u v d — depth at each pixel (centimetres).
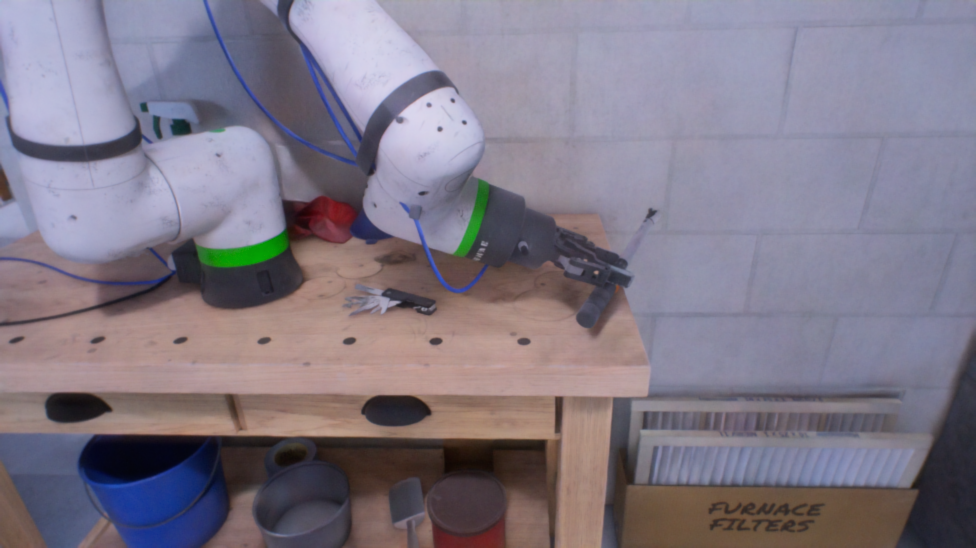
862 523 135.2
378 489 133.2
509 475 136.0
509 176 118.0
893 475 130.1
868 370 134.8
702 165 115.2
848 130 110.9
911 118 109.4
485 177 118.3
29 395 85.7
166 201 73.3
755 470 129.7
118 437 122.2
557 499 94.3
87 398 84.7
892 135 111.0
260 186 83.4
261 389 76.1
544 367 72.6
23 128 60.7
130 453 124.9
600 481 86.7
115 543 121.8
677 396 140.5
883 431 135.9
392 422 81.3
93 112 61.9
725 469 131.7
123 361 75.7
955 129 109.9
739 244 122.3
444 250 71.8
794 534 137.9
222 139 80.9
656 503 135.3
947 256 121.4
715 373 137.1
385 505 129.0
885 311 127.7
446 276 95.6
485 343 77.3
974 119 109.0
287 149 117.5
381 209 66.6
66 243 67.8
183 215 75.0
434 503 109.1
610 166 116.1
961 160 112.5
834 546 139.0
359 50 56.3
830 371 135.4
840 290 126.0
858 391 137.5
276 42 108.5
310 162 118.5
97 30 59.9
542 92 110.3
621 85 109.1
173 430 87.5
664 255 124.2
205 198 76.8
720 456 129.0
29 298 92.3
